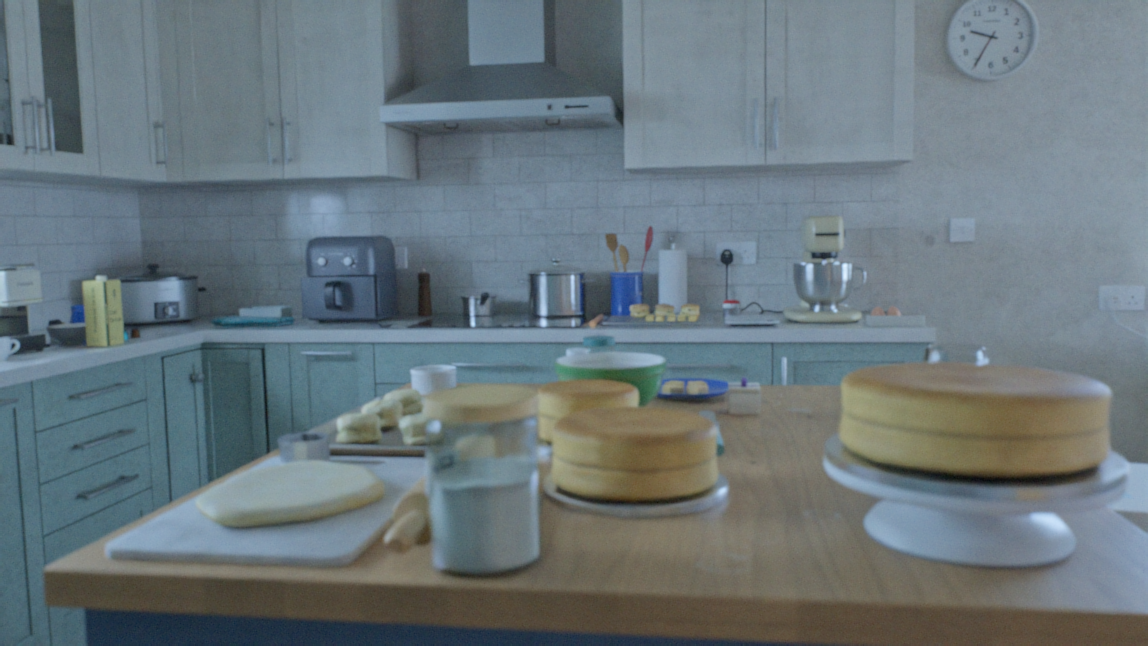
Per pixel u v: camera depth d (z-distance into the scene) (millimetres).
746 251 3454
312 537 946
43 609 2443
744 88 3087
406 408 1584
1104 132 3246
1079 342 3324
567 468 1074
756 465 1240
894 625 783
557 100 3038
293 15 3298
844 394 946
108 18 3115
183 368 3102
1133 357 3301
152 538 952
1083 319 3315
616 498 1039
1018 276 3334
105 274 3610
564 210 3553
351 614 858
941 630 778
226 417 3212
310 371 3149
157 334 3063
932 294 3385
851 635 789
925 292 3388
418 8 3573
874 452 887
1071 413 823
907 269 3390
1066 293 3315
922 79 3321
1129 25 3202
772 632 800
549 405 1330
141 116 3291
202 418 3201
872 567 864
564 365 1527
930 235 3367
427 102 3115
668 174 3481
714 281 3492
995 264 3342
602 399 1306
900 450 864
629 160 3159
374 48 3257
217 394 3209
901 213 3375
